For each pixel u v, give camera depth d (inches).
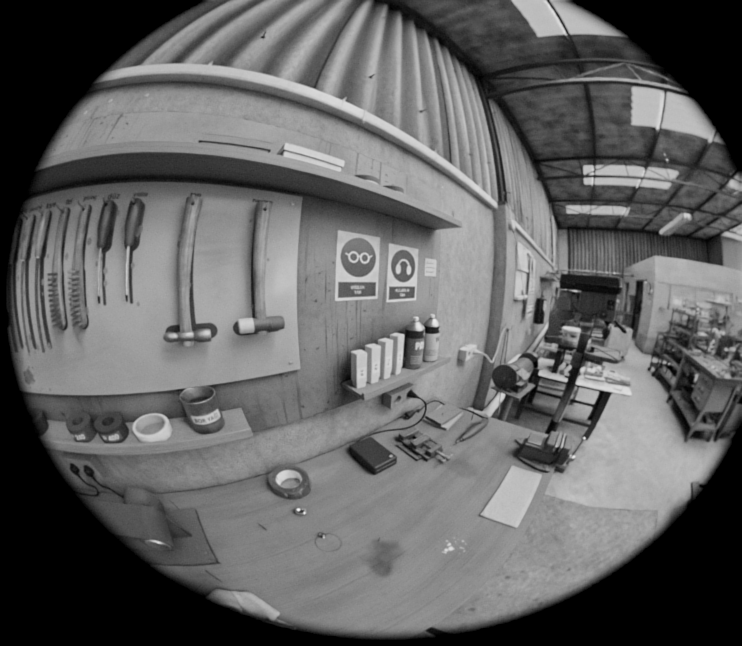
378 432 30.82
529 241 91.56
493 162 61.03
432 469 22.40
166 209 10.30
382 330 28.51
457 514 14.13
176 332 12.17
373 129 23.96
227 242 14.47
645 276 130.87
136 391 9.08
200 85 8.07
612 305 37.56
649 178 59.29
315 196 19.81
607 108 39.80
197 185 11.59
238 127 12.56
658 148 38.97
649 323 113.22
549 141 96.30
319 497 16.59
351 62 21.39
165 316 11.48
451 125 41.48
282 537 9.48
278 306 18.31
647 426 37.44
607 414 58.54
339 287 23.26
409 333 29.08
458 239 42.54
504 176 65.40
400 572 6.57
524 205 94.52
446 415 33.96
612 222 201.64
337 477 20.46
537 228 123.96
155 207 9.57
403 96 31.48
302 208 19.13
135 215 7.98
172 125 8.03
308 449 23.53
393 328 29.91
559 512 22.74
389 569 7.00
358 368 23.07
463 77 50.29
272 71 13.97
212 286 14.11
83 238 4.98
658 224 138.44
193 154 8.25
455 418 33.87
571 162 113.23
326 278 22.11
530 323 117.06
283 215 17.40
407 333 29.35
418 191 30.37
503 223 54.49
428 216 26.51
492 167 60.98
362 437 29.12
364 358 23.41
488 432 29.63
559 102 55.81
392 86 27.27
